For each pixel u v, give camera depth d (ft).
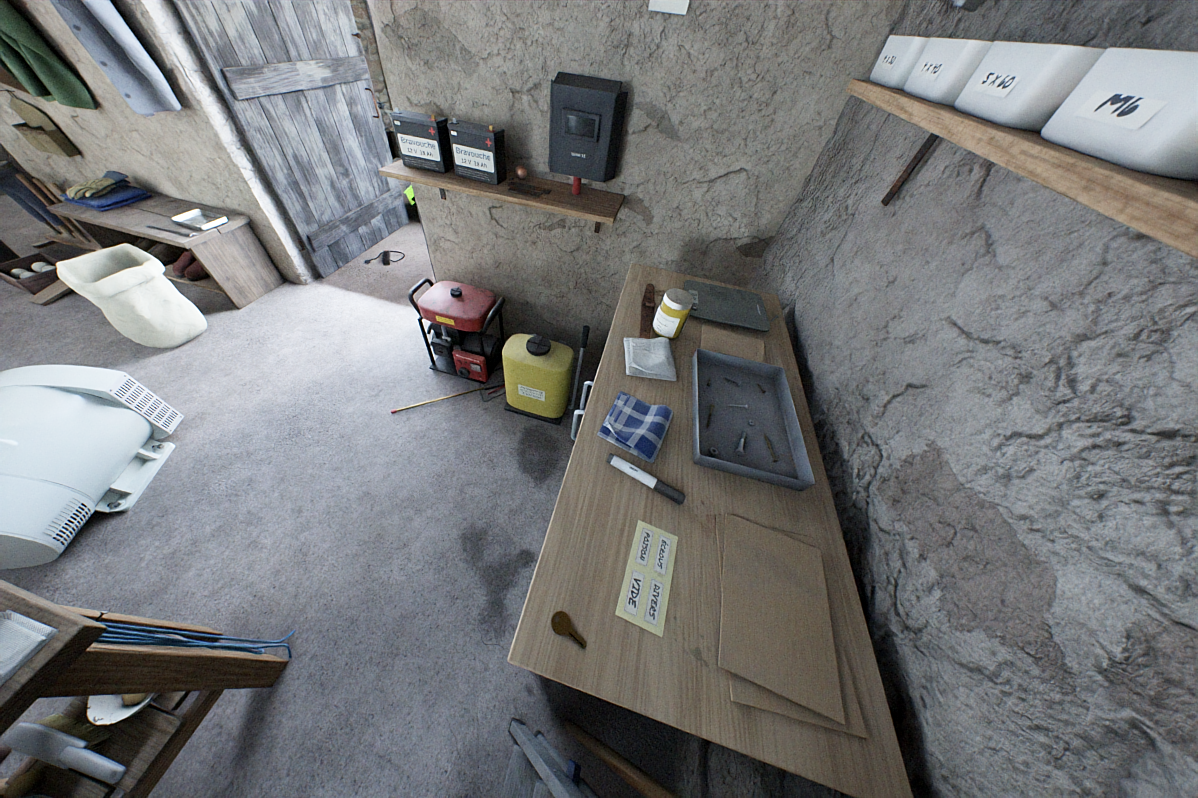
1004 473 1.222
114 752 2.358
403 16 3.594
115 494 4.076
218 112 5.140
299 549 3.956
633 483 1.797
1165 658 0.822
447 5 3.433
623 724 3.224
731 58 3.143
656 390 2.261
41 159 6.746
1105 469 0.999
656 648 1.335
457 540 4.175
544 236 4.946
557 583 1.454
